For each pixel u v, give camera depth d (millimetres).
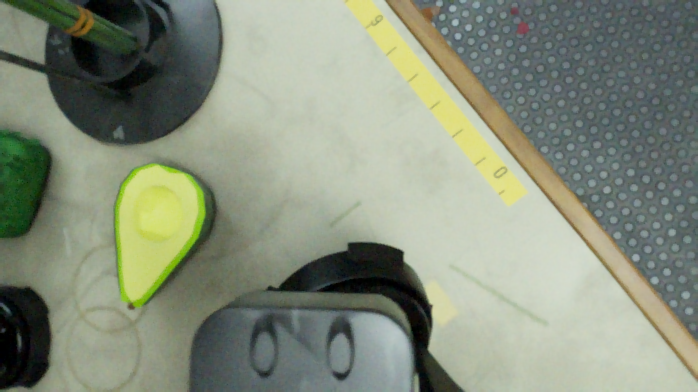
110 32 421
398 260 273
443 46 399
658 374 358
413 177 401
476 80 393
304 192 421
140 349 450
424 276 397
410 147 402
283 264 423
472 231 390
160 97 447
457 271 391
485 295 386
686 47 1175
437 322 393
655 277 1175
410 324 269
